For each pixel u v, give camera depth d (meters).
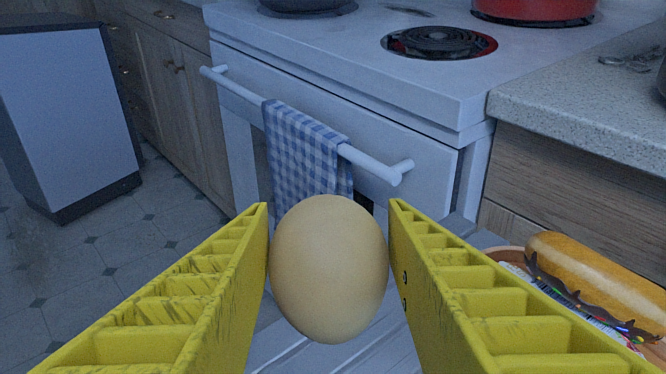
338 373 0.404
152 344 0.075
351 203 0.143
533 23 1.041
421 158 0.714
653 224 0.561
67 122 1.783
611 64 0.691
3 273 1.700
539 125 0.591
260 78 1.023
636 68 0.660
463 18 0.952
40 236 1.871
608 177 0.582
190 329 0.075
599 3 0.881
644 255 0.583
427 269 0.096
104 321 0.078
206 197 2.066
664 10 0.902
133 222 1.930
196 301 0.085
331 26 0.934
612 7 0.967
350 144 0.789
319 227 0.134
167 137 2.059
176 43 1.554
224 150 1.582
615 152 0.530
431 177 0.712
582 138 0.554
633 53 0.727
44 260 1.750
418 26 0.914
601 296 0.301
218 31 1.114
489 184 0.731
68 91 1.751
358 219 0.138
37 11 2.752
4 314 1.539
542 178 0.654
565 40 0.810
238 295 0.101
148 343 0.075
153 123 2.126
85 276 1.673
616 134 0.523
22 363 1.380
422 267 0.100
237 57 1.072
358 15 1.000
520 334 0.074
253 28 0.964
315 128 0.809
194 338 0.071
